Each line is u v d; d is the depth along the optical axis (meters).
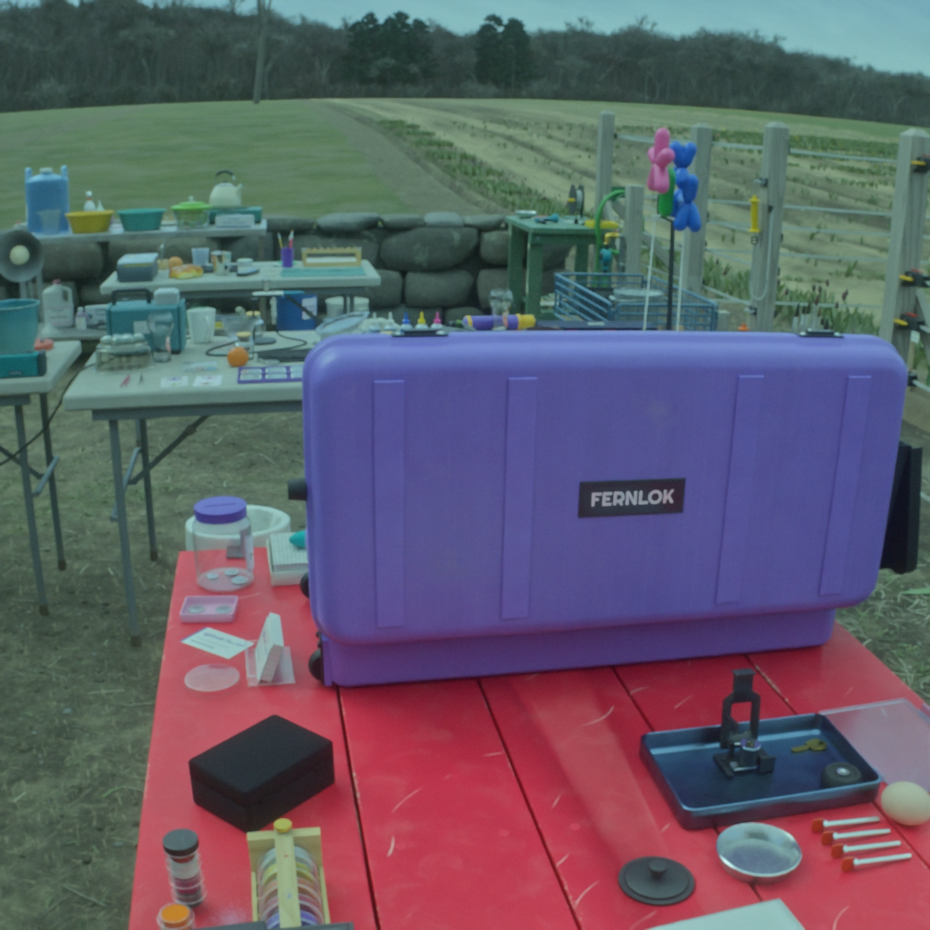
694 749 1.197
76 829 2.132
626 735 1.227
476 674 1.319
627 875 0.982
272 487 4.217
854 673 1.385
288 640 1.407
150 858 0.969
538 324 3.510
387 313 7.301
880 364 1.222
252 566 1.560
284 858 0.887
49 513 3.852
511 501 1.166
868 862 1.001
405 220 7.097
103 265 6.721
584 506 1.190
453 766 1.152
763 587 1.291
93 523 3.776
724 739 1.174
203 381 2.732
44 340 3.093
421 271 7.269
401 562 1.160
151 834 1.003
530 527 1.182
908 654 3.078
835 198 20.168
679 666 1.389
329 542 1.136
